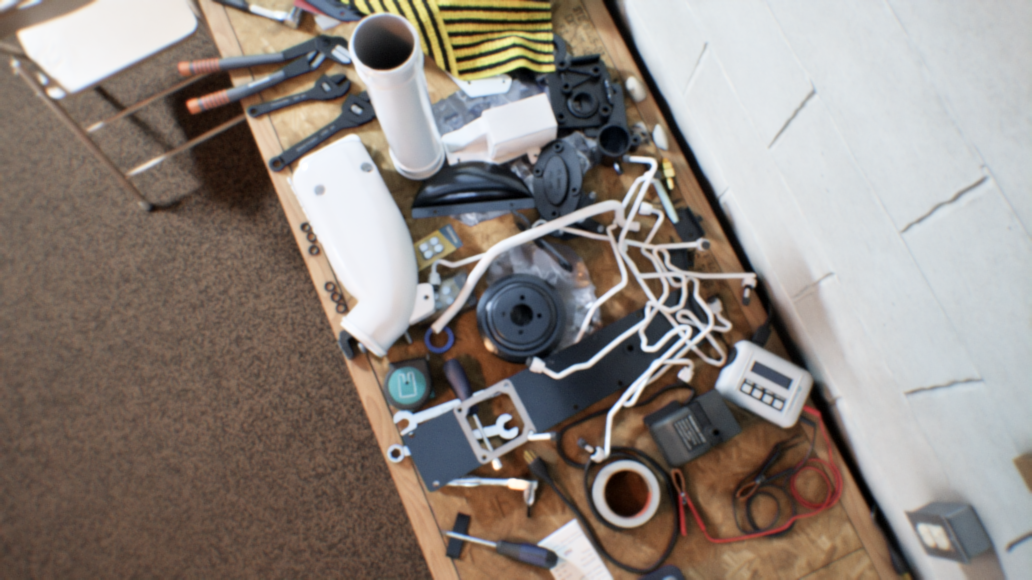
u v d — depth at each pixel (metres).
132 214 2.426
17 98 2.503
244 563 2.211
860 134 0.999
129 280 2.381
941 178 0.889
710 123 1.417
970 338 0.958
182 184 2.448
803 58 1.051
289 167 1.517
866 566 1.372
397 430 1.413
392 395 1.387
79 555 2.210
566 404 1.397
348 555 2.219
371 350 1.411
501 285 1.429
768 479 1.388
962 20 0.764
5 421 2.286
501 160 1.519
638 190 1.515
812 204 1.190
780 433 1.419
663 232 1.498
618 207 1.448
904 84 0.883
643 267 1.483
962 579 1.232
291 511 2.242
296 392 2.315
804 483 1.401
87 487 2.250
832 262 1.204
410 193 1.508
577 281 1.475
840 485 1.398
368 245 1.372
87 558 2.208
